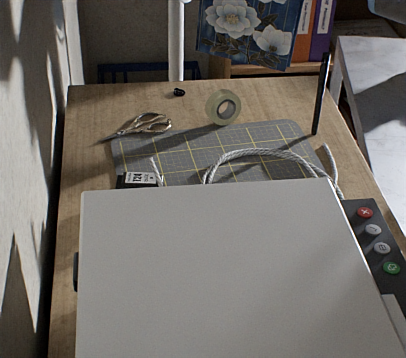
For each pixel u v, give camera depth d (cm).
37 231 77.8
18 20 72.2
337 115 107.7
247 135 102.2
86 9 205.2
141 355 50.3
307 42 188.5
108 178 93.3
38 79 86.5
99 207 63.8
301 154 98.5
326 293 55.7
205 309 54.0
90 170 94.6
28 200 72.2
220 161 95.0
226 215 63.3
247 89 113.7
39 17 91.3
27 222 70.7
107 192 65.6
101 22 208.5
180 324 52.7
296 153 98.7
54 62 108.1
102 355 50.2
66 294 76.1
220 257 58.8
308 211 64.0
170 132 102.3
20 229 66.0
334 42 202.6
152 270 57.3
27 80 76.5
